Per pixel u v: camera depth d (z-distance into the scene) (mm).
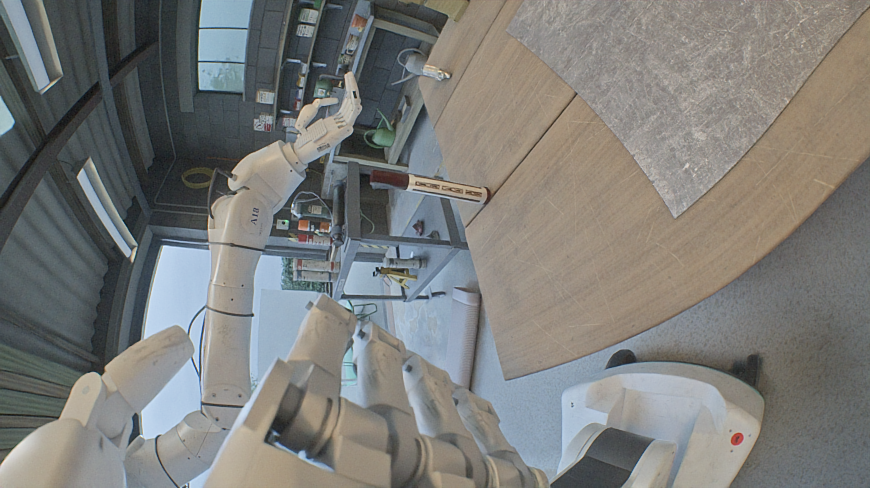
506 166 294
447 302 1984
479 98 350
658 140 140
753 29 51
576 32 196
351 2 1856
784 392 218
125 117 1426
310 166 3398
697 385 346
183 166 2591
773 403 239
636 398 490
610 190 180
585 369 931
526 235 260
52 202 647
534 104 255
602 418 496
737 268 91
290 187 425
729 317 469
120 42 945
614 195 176
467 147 371
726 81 85
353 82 375
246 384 329
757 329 370
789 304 280
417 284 1742
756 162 78
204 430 261
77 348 785
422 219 1753
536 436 1072
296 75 2336
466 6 393
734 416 216
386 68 2521
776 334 303
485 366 1511
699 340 549
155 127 2107
